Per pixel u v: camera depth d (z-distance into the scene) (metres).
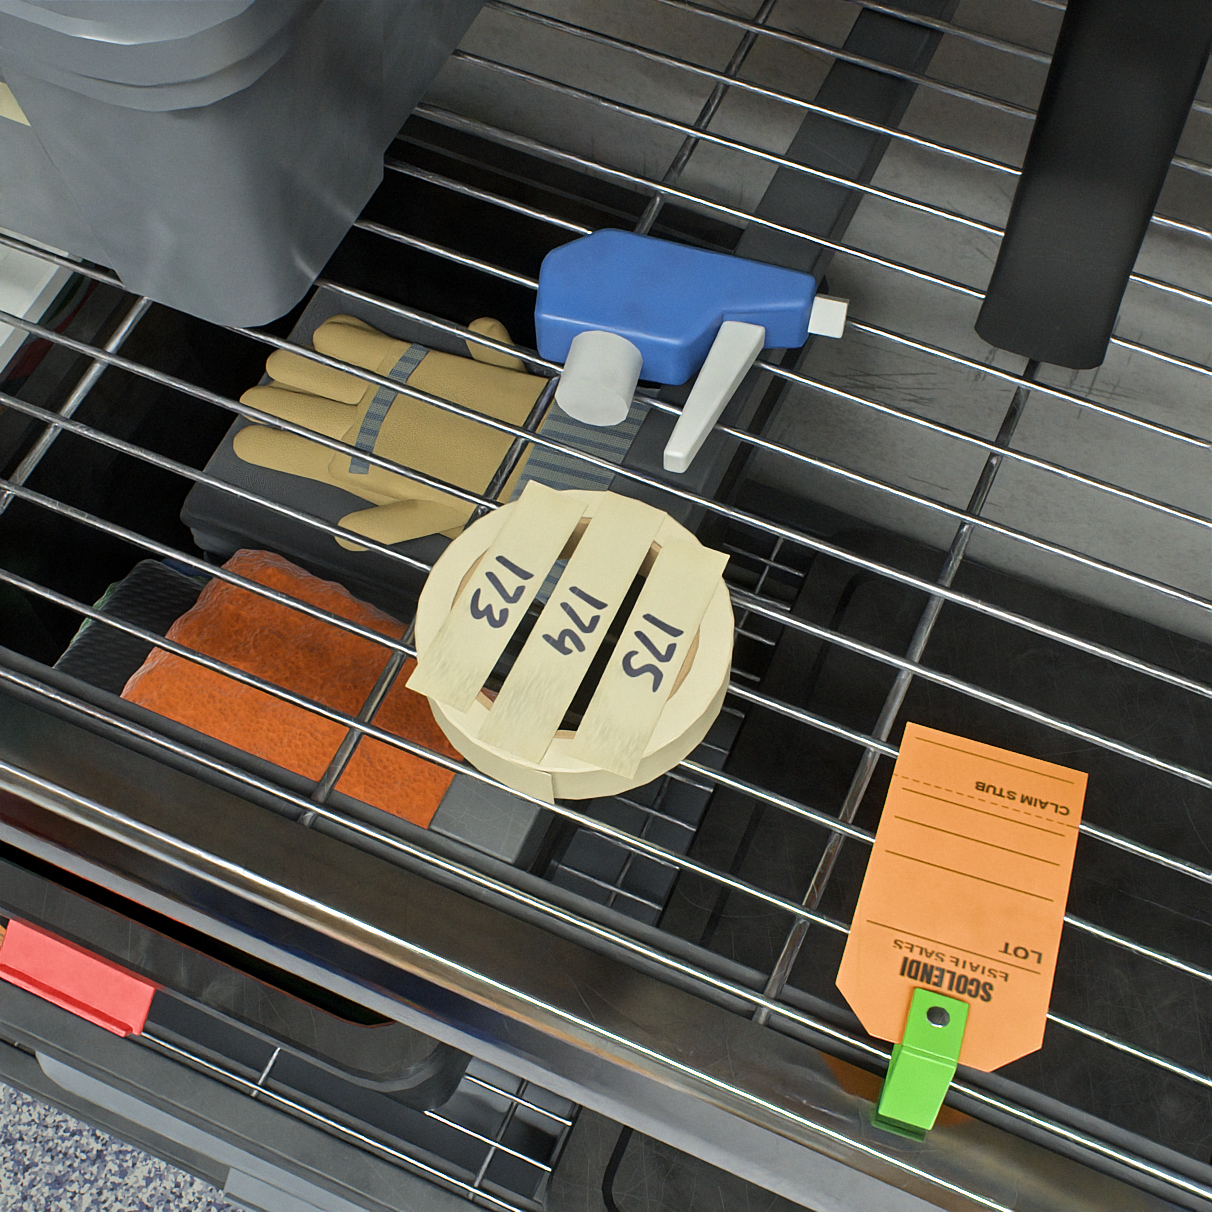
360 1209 1.291
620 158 1.199
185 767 0.604
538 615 0.620
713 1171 1.149
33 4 0.479
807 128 0.735
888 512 1.416
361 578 1.132
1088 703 1.302
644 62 1.114
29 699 0.616
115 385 1.121
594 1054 0.556
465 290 1.248
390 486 1.113
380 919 0.569
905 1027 0.512
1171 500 1.252
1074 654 1.321
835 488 1.420
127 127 0.560
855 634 1.331
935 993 0.520
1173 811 1.262
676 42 1.088
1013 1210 0.525
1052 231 0.672
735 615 1.516
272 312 0.666
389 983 0.580
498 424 0.656
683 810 1.442
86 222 0.655
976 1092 0.540
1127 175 0.675
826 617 1.328
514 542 0.603
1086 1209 0.525
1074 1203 0.526
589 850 1.427
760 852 1.251
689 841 1.428
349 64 0.619
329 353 1.174
